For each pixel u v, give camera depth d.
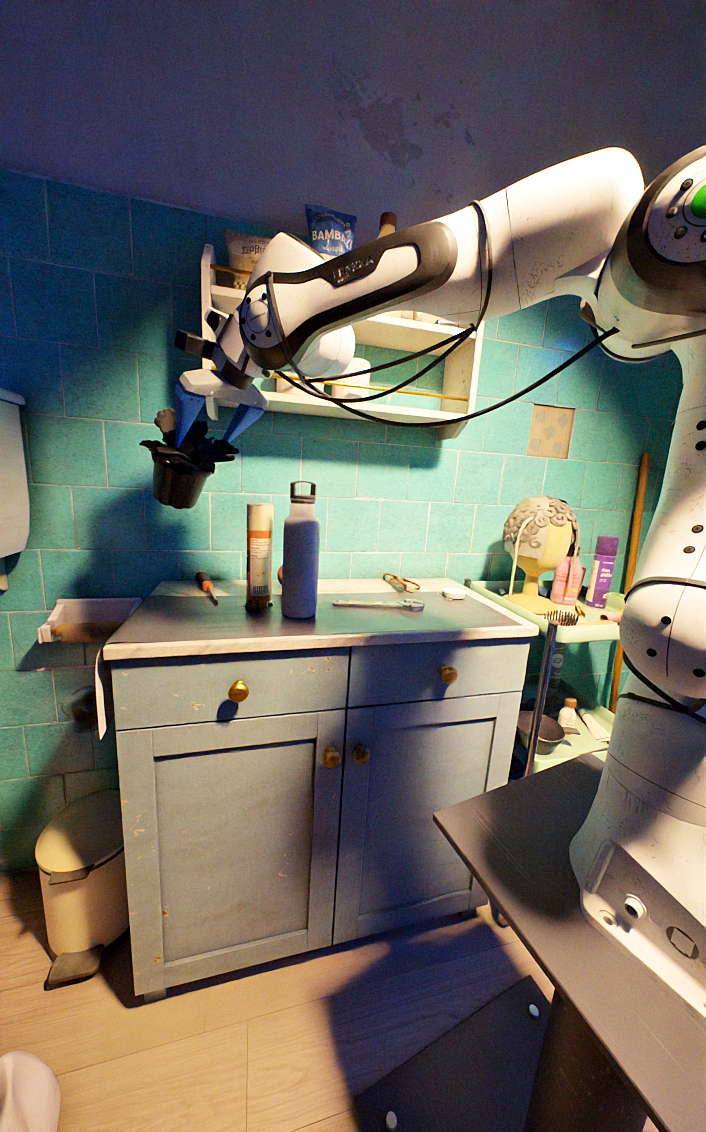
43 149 0.739
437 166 0.916
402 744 0.776
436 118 0.895
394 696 0.737
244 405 0.664
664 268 0.278
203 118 0.789
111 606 0.919
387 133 0.876
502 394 1.070
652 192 0.275
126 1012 0.760
